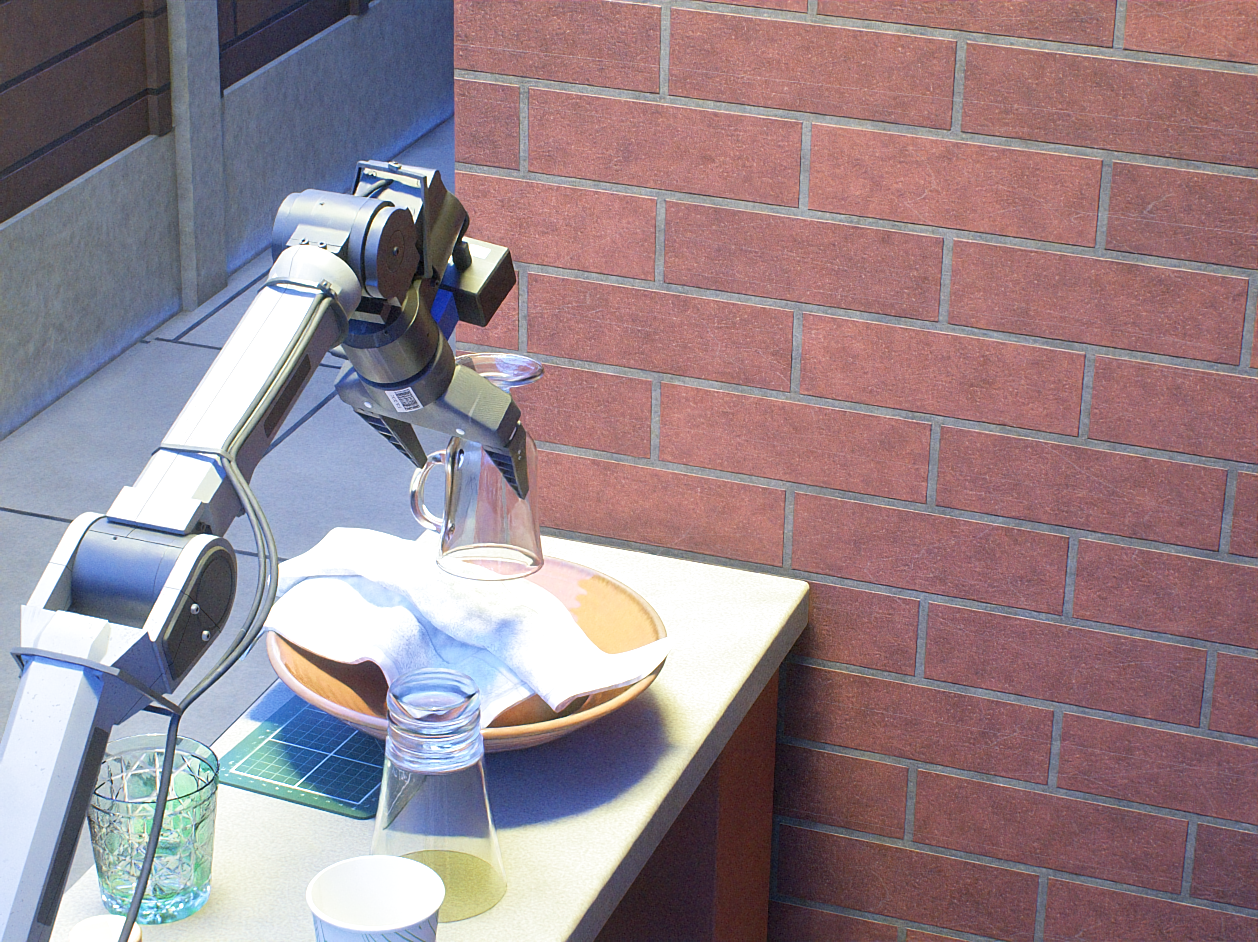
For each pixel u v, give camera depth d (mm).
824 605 2378
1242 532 2233
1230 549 2242
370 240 1784
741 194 2266
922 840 2431
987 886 2426
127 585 1622
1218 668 2282
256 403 1686
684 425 2358
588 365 2367
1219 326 2177
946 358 2260
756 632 2283
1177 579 2266
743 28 2214
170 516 1639
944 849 2427
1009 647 2336
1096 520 2270
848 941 2493
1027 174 2183
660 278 2316
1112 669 2313
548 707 2050
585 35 2259
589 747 2117
